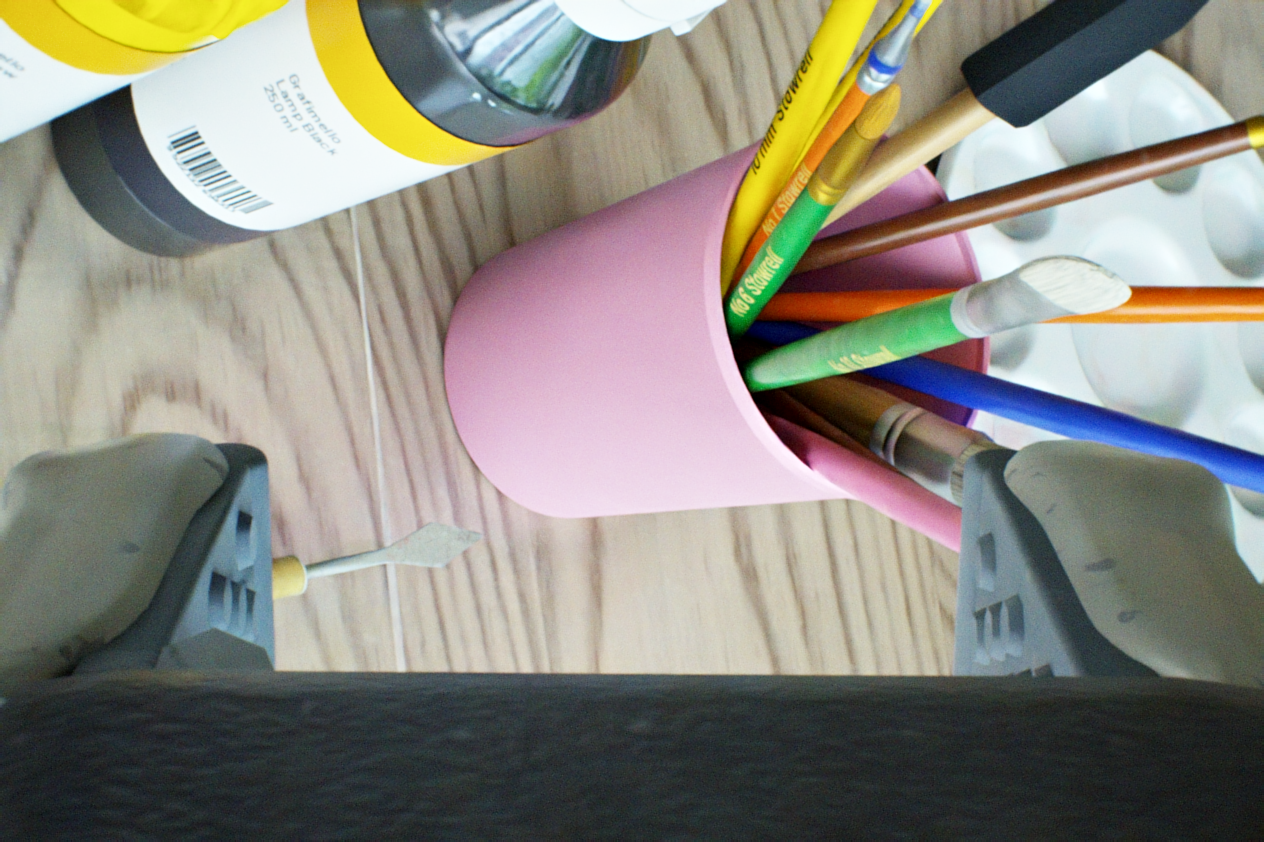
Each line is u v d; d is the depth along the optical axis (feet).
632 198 1.869
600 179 2.088
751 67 2.217
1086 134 2.485
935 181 1.859
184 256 1.806
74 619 0.389
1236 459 1.752
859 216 1.907
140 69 1.450
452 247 1.982
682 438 1.780
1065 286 1.136
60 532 0.427
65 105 1.513
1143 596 0.402
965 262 1.879
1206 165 2.566
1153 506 0.440
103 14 1.374
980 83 1.754
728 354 1.704
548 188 2.052
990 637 0.443
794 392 1.858
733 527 2.126
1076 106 2.481
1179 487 0.448
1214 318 1.805
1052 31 1.734
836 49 1.597
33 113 1.519
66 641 0.383
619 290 1.791
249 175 1.651
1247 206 2.627
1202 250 2.541
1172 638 0.388
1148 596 0.402
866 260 1.928
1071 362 2.388
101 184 1.742
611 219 1.853
